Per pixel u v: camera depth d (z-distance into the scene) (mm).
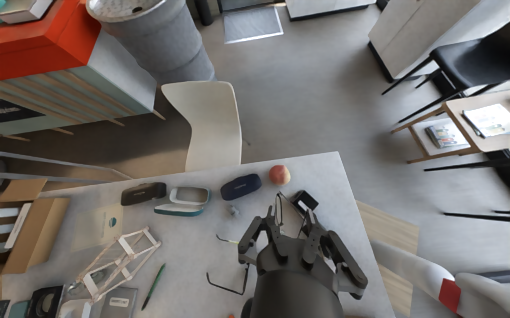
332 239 151
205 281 405
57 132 1603
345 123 1341
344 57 1613
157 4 710
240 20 1994
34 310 404
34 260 432
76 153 1486
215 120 855
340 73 1542
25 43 658
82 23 798
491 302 247
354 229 416
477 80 864
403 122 1295
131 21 717
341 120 1354
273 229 159
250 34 1878
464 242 971
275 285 91
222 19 2045
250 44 1818
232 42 1860
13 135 1644
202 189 490
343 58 1609
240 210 460
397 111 1336
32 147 1562
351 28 1759
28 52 695
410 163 1151
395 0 1240
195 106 752
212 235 443
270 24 1909
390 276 504
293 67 1628
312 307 77
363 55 1599
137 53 884
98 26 885
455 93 927
